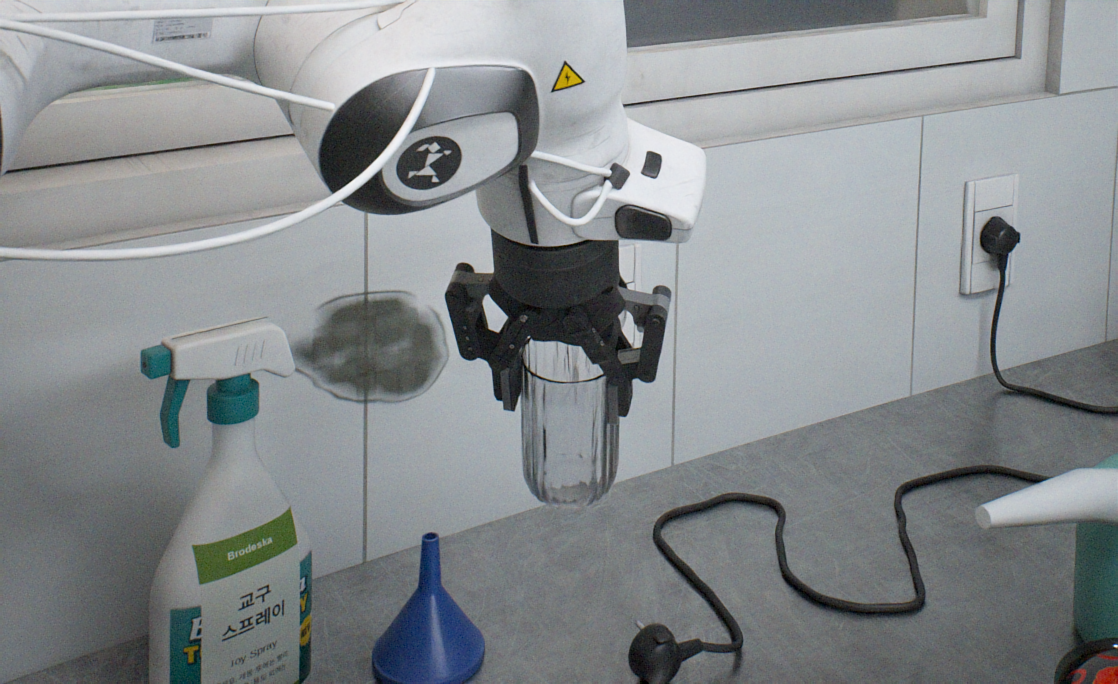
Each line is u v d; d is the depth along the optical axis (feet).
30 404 3.278
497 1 2.250
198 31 2.382
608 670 3.372
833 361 4.643
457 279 2.804
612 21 2.360
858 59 4.637
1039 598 3.718
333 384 3.675
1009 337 5.098
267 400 3.583
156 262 3.379
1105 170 5.256
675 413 4.311
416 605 3.352
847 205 4.579
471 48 2.247
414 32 2.238
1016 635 3.561
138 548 3.465
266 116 3.706
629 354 2.860
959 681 3.379
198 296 3.446
